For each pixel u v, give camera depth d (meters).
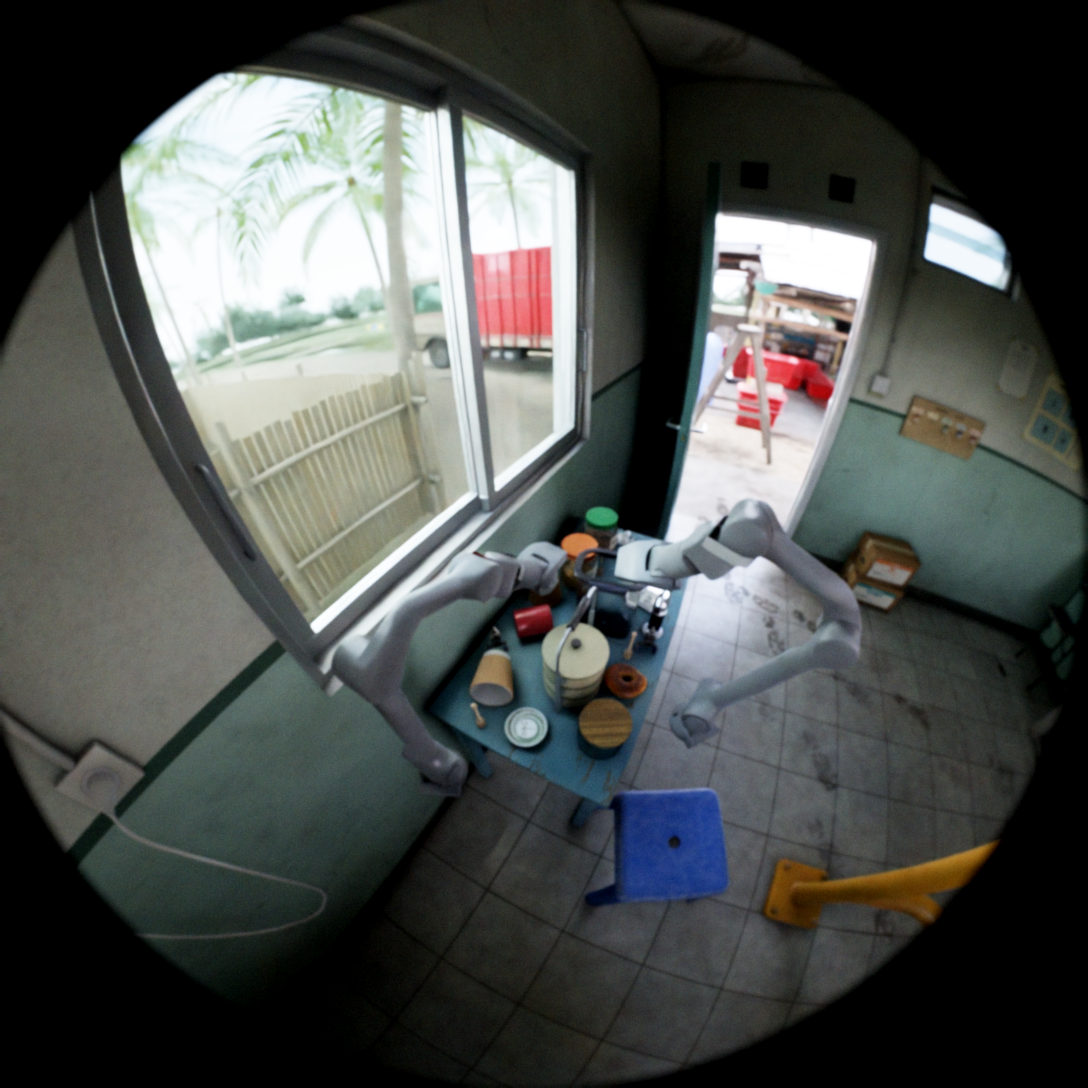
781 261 3.844
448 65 0.295
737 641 1.686
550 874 0.954
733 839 0.968
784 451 3.552
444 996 0.607
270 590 0.469
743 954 0.631
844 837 0.853
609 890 0.715
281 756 0.458
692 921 0.765
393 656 0.383
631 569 0.646
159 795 0.270
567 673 0.693
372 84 0.266
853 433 1.525
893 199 0.756
